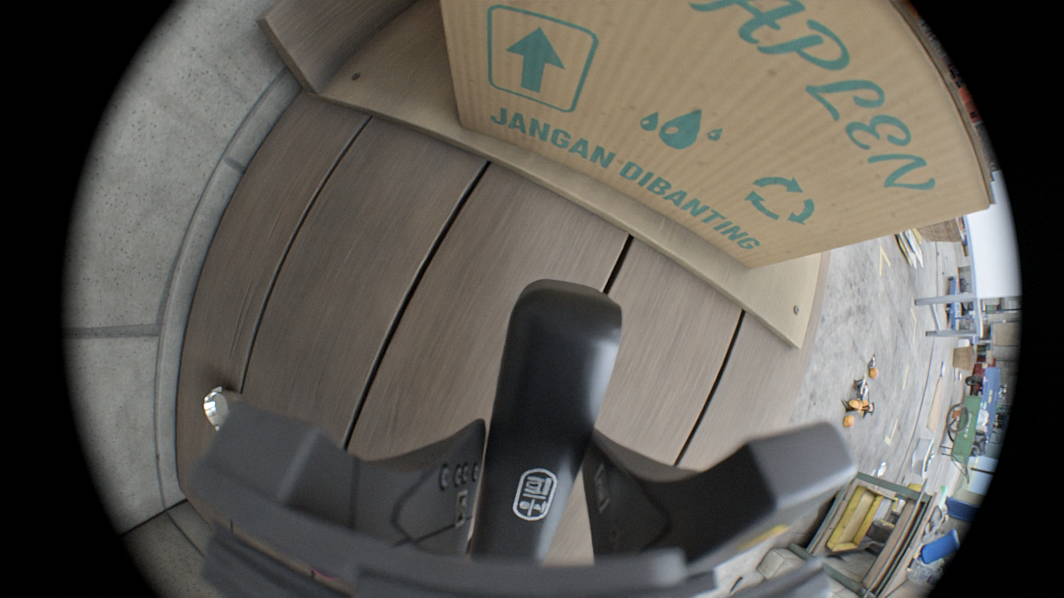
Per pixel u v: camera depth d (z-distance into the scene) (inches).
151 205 3.88
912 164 1.99
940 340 59.85
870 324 47.13
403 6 8.04
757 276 9.26
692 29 2.92
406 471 2.27
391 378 8.35
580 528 8.69
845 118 2.55
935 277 60.26
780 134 3.88
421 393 8.42
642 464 3.02
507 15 3.86
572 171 8.70
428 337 8.53
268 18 3.41
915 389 52.46
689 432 9.23
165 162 3.80
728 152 5.13
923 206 2.31
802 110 3.09
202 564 4.56
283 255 8.13
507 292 8.82
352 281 8.35
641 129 5.81
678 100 4.54
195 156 5.13
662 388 9.18
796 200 5.11
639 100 5.00
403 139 8.70
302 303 8.12
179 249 6.09
